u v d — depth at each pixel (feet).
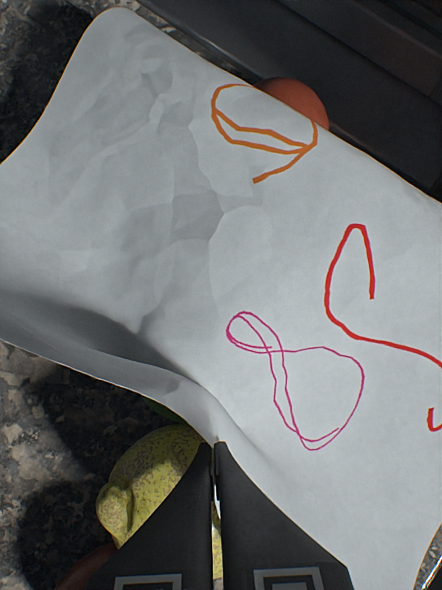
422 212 0.763
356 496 0.890
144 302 0.803
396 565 0.870
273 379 0.804
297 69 1.104
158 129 0.813
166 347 0.765
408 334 0.820
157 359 0.766
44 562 0.927
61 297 0.819
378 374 0.860
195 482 0.571
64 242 0.860
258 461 0.754
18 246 0.844
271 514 0.515
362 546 0.854
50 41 1.150
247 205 0.764
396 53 1.033
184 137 0.796
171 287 0.784
